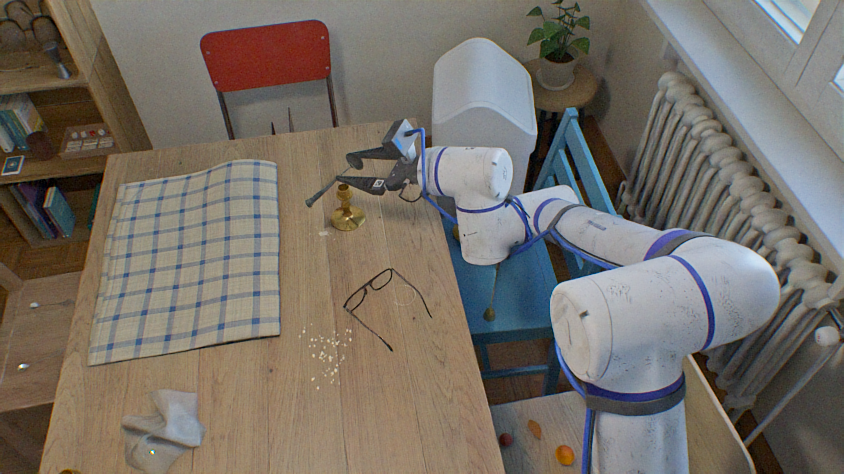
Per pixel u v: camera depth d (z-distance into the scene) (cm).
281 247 152.7
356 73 251.2
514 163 201.9
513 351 218.1
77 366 133.1
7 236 257.6
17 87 200.3
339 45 240.8
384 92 260.1
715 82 165.3
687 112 186.5
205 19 224.7
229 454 120.2
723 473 114.0
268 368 131.8
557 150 176.6
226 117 216.7
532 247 189.5
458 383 128.6
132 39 226.0
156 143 261.3
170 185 166.1
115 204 162.5
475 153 123.3
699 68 169.5
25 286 184.5
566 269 240.1
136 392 128.9
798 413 172.7
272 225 155.5
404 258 149.6
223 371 131.5
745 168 170.0
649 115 208.2
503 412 156.2
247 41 201.2
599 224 104.6
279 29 200.8
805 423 170.4
